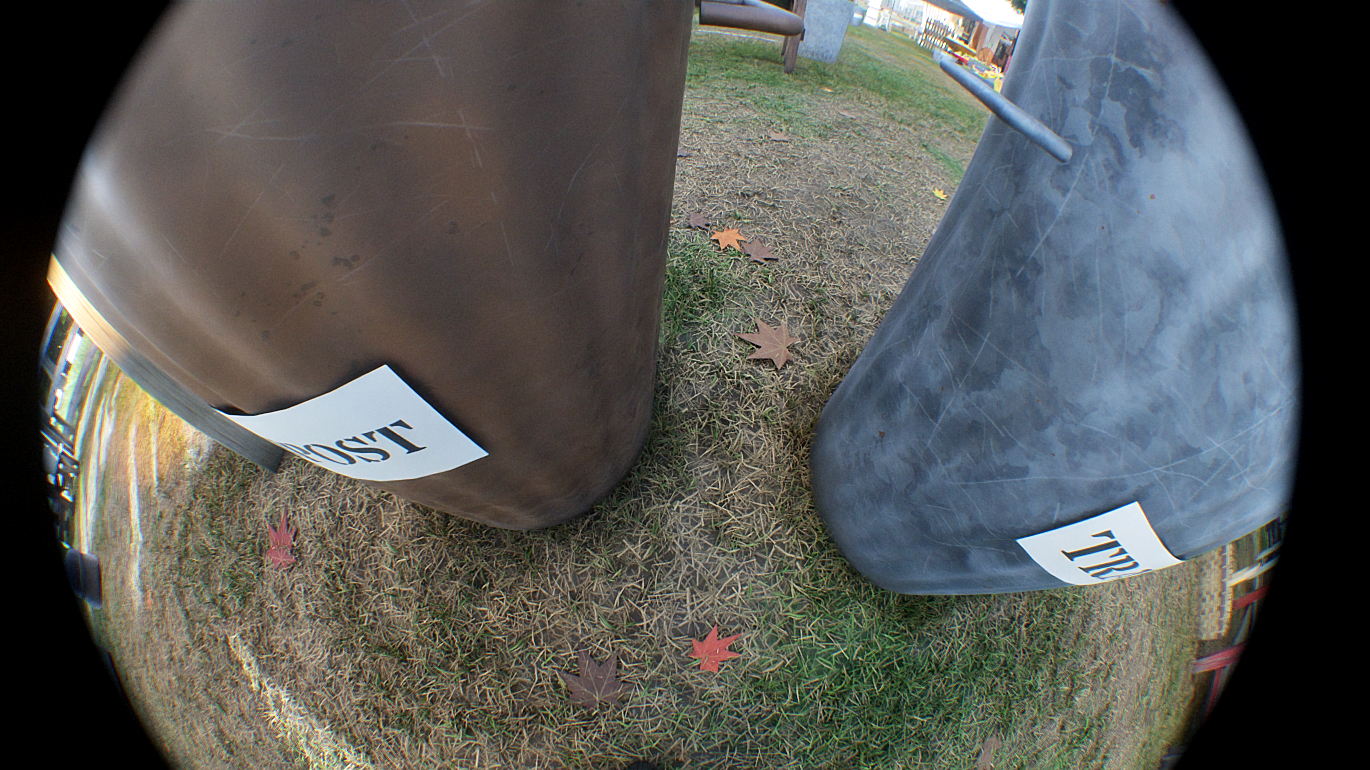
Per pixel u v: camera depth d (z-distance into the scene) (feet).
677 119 0.556
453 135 0.218
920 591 1.074
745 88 3.982
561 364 0.563
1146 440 0.233
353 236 0.210
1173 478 0.185
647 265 0.676
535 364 0.526
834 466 1.289
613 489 1.433
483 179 0.265
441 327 0.348
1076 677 0.821
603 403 0.832
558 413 0.685
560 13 0.200
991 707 0.899
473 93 0.199
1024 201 0.393
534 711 1.011
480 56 0.178
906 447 0.831
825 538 1.342
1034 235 0.386
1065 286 0.341
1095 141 0.206
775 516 1.435
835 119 3.630
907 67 8.134
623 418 1.012
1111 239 0.235
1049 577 0.509
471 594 1.215
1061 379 0.384
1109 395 0.290
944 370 0.685
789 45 4.298
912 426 0.802
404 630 1.058
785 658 1.148
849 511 1.189
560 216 0.374
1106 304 0.275
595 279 0.517
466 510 0.894
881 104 4.382
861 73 5.579
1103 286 0.271
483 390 0.472
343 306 0.255
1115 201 0.210
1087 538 0.363
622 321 0.656
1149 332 0.206
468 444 0.544
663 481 1.492
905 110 4.446
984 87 0.304
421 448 0.487
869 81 5.274
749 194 2.523
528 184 0.302
